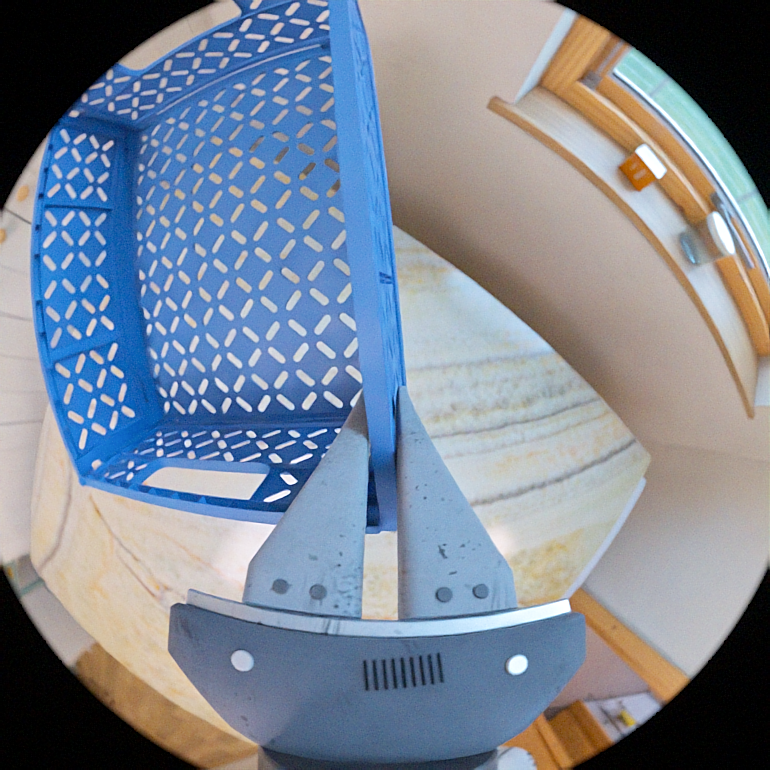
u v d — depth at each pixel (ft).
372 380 0.341
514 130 1.104
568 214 1.408
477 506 1.695
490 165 1.451
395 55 0.938
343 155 0.264
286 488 0.501
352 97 0.237
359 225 0.289
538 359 1.726
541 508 1.722
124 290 0.680
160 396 0.837
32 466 1.610
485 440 1.700
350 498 0.301
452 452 1.687
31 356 1.324
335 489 0.308
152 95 0.399
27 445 1.497
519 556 1.712
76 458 0.501
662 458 2.603
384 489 0.387
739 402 1.215
